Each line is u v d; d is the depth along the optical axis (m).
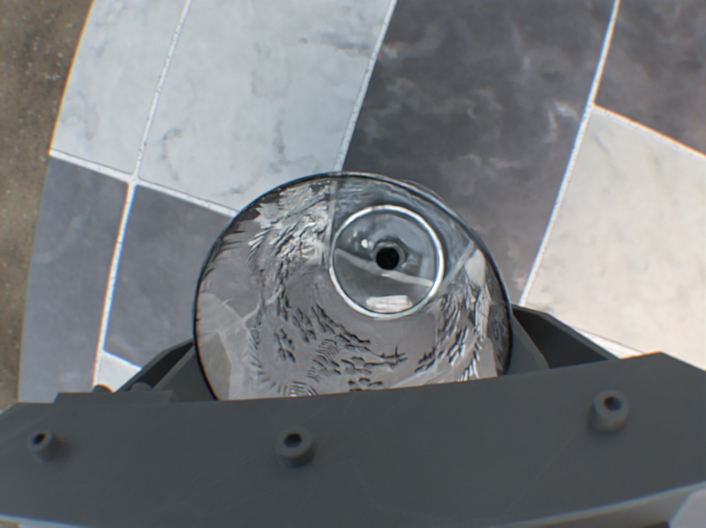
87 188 0.307
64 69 1.066
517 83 0.258
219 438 0.061
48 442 0.059
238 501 0.053
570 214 0.263
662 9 0.236
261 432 0.061
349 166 0.279
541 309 0.273
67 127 0.303
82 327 0.323
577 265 0.267
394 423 0.059
